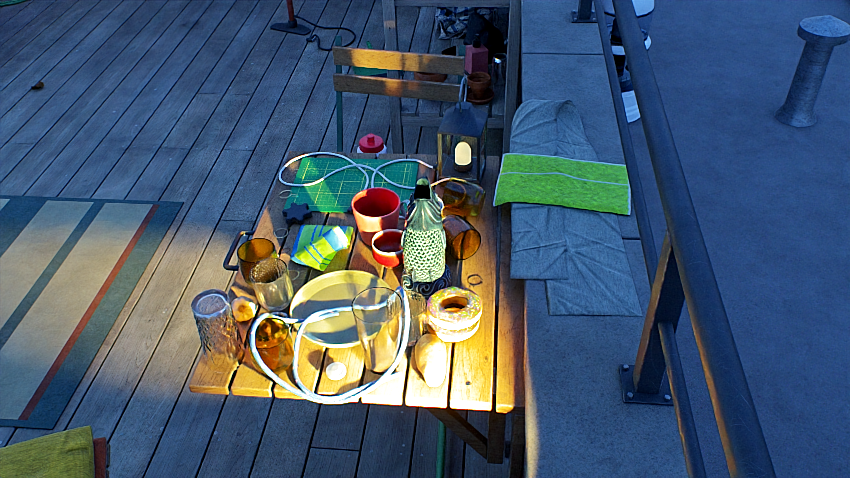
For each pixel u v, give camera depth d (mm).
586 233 1563
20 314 2537
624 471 1128
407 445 2085
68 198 3050
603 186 1678
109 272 2688
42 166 3252
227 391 1340
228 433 2137
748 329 2383
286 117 3512
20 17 4533
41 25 4432
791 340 2342
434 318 1365
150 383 2290
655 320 1125
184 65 3968
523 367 1342
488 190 1763
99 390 2275
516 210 1632
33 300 2588
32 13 4576
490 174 1814
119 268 2704
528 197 1647
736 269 2601
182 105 3633
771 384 2212
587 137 1855
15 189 3122
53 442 1485
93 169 3221
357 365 1360
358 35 4190
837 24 3040
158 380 2298
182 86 3785
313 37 4162
